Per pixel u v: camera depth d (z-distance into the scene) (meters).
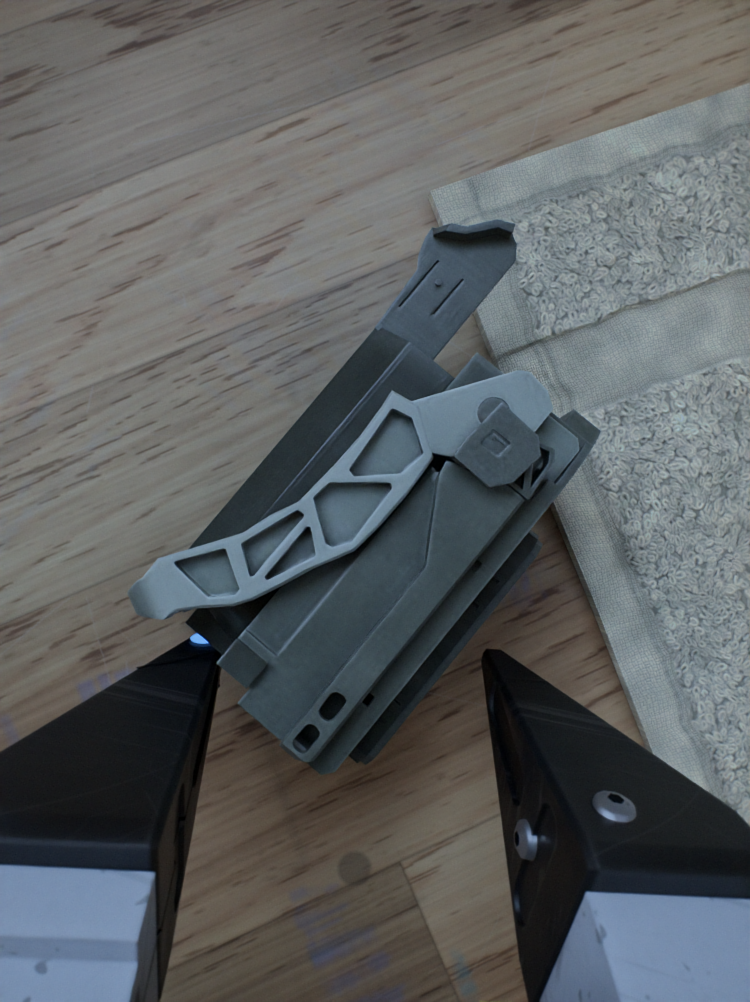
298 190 0.163
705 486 0.160
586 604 0.161
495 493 0.117
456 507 0.117
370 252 0.163
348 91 0.165
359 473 0.122
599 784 0.102
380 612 0.121
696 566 0.159
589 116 0.168
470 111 0.166
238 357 0.160
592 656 0.161
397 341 0.130
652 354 0.161
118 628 0.156
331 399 0.131
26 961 0.076
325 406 0.131
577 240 0.162
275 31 0.165
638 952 0.081
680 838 0.092
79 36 0.162
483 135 0.166
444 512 0.117
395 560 0.121
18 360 0.158
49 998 0.073
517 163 0.162
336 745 0.119
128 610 0.156
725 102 0.165
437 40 0.167
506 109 0.167
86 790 0.088
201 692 0.115
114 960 0.077
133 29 0.163
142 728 0.103
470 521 0.117
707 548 0.160
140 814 0.085
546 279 0.161
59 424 0.157
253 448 0.159
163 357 0.159
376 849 0.156
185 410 0.159
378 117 0.165
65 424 0.157
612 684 0.161
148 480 0.158
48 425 0.157
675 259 0.163
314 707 0.114
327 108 0.164
